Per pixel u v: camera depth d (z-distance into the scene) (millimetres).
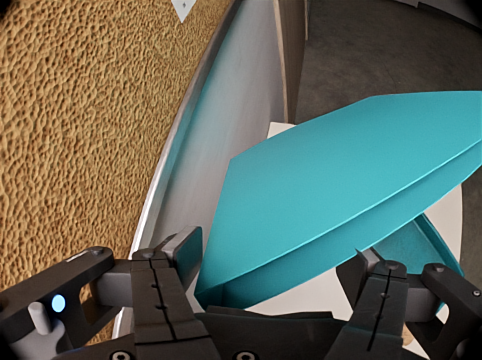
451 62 1525
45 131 98
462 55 1533
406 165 100
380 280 56
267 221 125
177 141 221
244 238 121
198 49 234
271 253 96
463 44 1578
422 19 1765
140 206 191
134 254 81
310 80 1662
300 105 1600
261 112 619
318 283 555
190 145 289
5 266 76
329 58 1711
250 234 122
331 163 153
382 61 1630
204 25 233
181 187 284
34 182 95
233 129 430
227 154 422
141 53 157
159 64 180
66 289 55
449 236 512
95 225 143
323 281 554
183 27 198
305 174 158
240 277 124
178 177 274
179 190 280
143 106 174
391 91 1523
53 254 109
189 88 231
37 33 75
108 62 129
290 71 1080
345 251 97
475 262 996
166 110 205
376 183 100
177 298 50
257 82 535
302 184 145
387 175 101
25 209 90
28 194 92
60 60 95
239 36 376
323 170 149
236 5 286
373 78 1585
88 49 111
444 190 88
